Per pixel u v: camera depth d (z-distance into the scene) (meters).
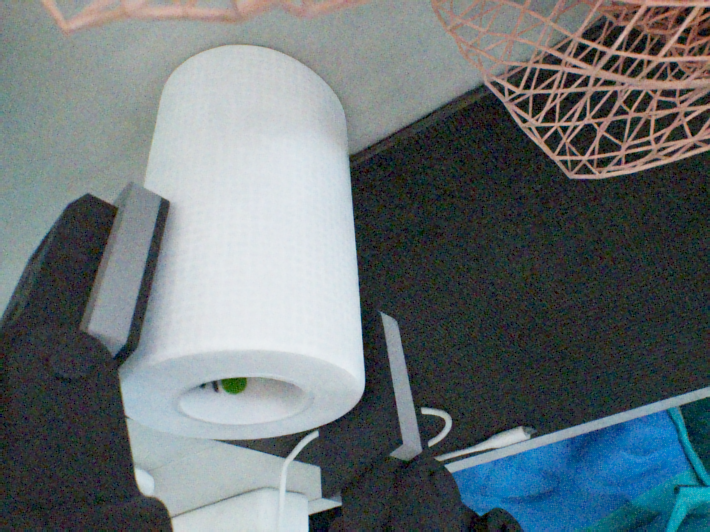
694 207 0.207
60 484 0.063
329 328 0.104
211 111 0.121
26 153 0.150
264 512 0.418
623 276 0.241
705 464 0.492
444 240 0.203
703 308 0.277
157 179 0.117
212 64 0.129
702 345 0.315
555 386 0.335
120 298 0.085
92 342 0.076
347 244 0.122
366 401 0.122
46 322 0.079
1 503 0.061
